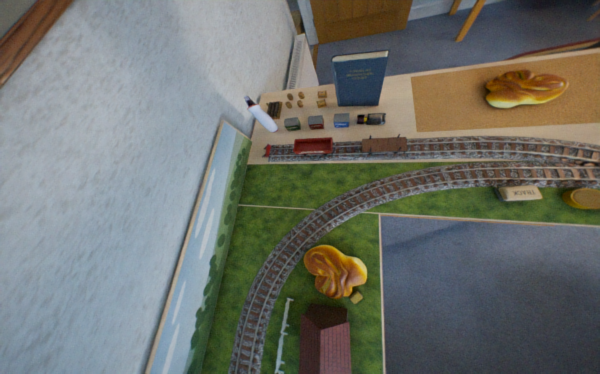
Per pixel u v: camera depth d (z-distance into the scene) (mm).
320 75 1844
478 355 909
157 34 386
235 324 487
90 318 293
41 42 245
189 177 465
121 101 329
